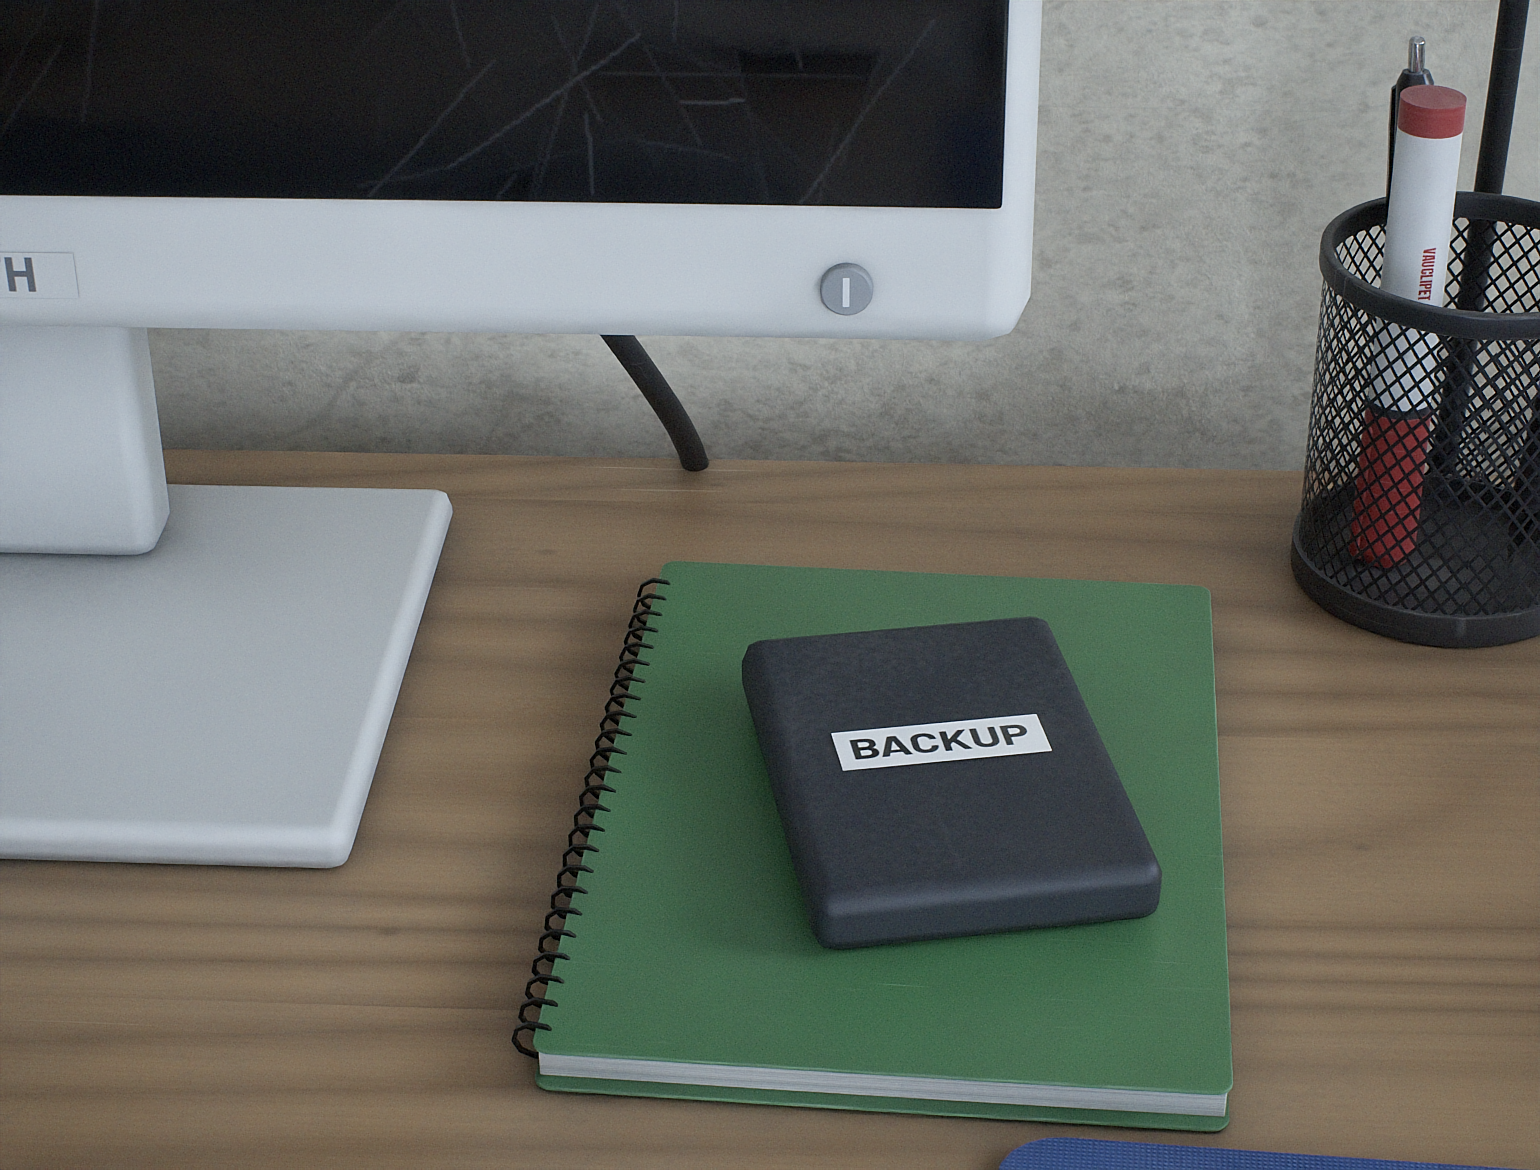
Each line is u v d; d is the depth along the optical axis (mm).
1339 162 891
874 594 778
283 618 769
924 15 665
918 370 935
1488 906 676
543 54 675
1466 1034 636
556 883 687
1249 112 884
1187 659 749
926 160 683
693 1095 618
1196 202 900
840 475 861
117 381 767
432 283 708
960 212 691
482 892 684
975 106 676
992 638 726
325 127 687
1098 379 933
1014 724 691
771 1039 619
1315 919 673
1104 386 934
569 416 950
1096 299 919
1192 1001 628
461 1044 636
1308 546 817
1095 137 891
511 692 760
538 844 701
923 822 657
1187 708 729
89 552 795
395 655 755
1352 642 778
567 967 640
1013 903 640
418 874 691
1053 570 812
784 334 713
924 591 779
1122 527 833
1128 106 885
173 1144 608
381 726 731
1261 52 874
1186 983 634
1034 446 947
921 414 943
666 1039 619
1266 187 896
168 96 685
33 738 720
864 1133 610
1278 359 926
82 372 765
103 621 768
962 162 683
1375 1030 638
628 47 673
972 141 680
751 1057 613
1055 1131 610
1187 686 738
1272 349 924
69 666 749
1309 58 874
